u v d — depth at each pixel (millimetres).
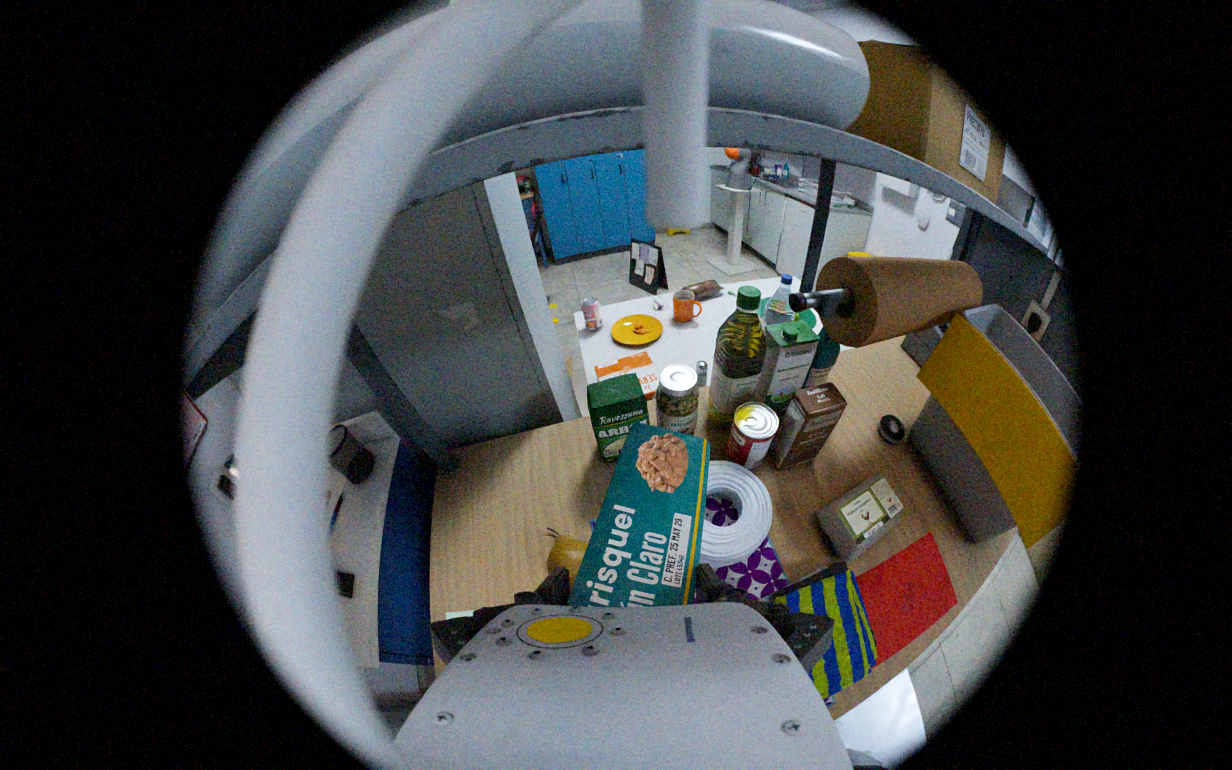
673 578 158
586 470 574
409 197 81
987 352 273
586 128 84
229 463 278
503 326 519
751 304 419
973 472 340
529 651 63
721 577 420
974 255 451
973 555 313
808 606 317
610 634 76
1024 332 286
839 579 329
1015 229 144
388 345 466
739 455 510
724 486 470
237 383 336
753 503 440
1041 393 256
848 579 327
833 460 528
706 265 3046
